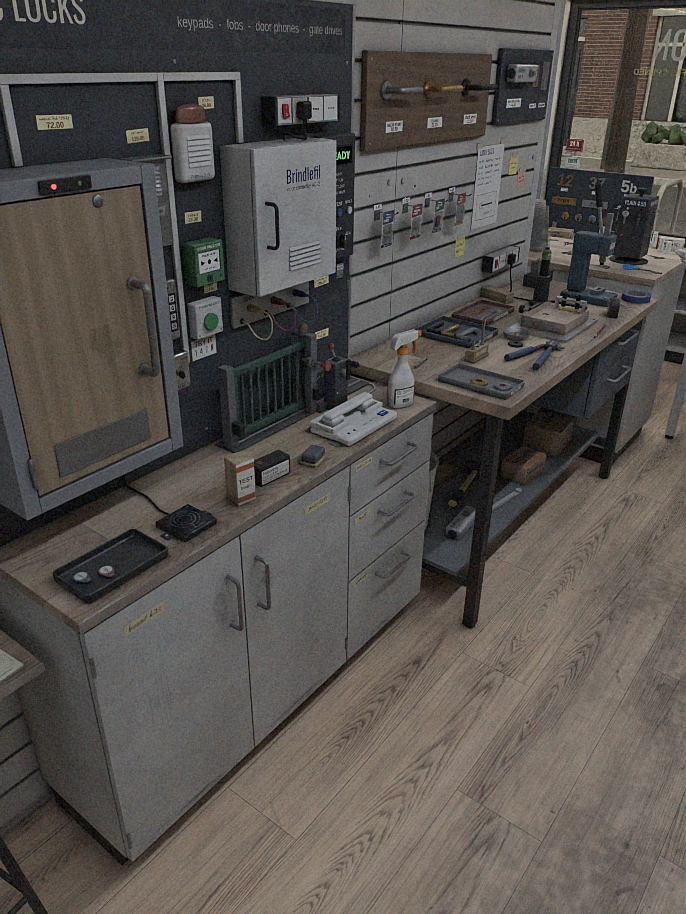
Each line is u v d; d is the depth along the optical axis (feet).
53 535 5.094
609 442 10.878
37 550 4.937
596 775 6.507
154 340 4.671
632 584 8.905
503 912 5.446
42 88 4.254
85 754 5.168
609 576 9.041
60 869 5.710
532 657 7.799
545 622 8.289
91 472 4.793
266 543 5.595
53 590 4.566
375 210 7.435
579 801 6.275
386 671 7.606
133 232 4.491
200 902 5.496
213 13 5.029
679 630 8.185
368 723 7.006
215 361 6.073
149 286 4.712
